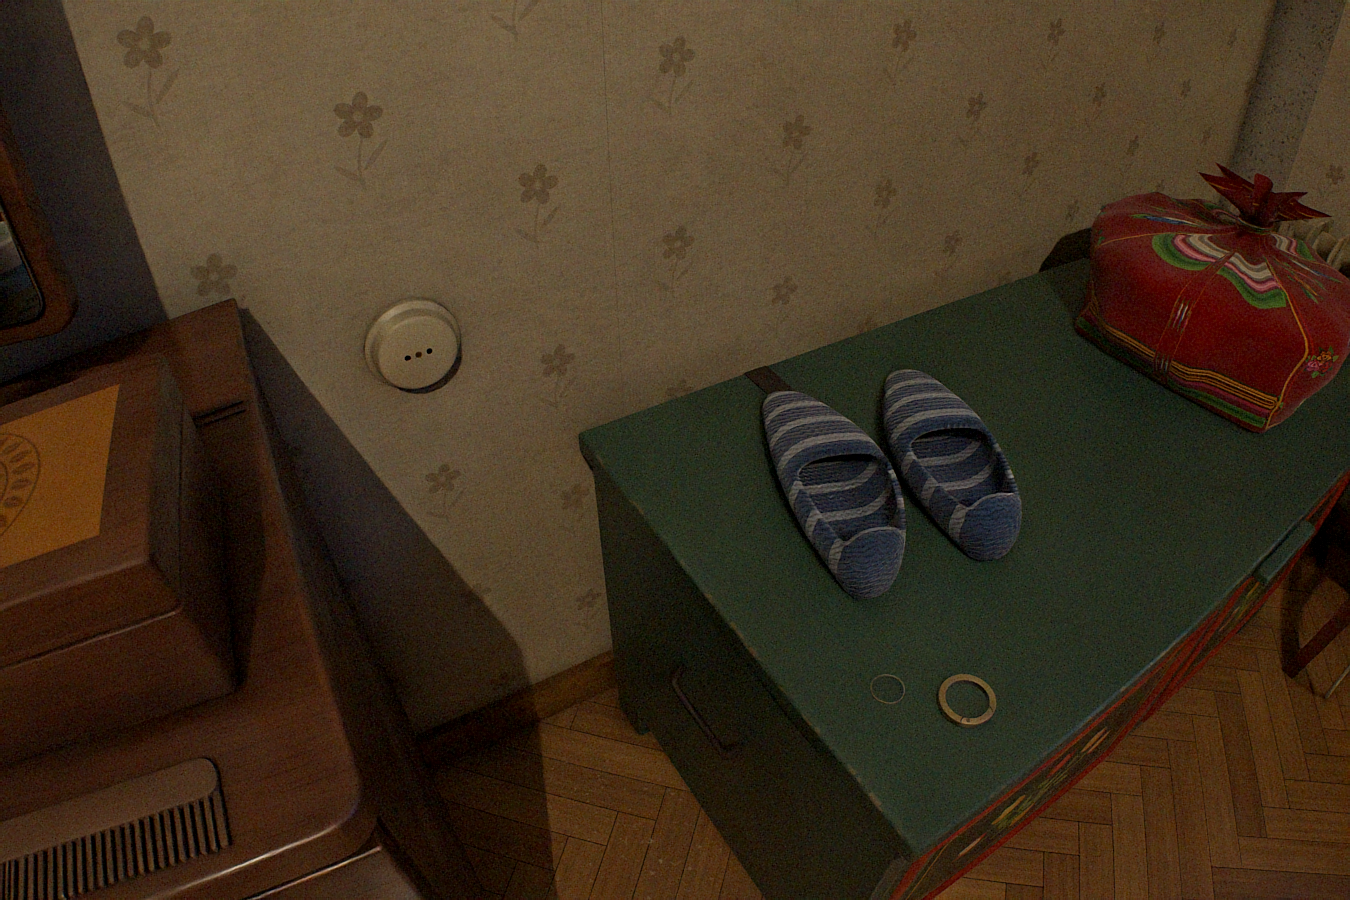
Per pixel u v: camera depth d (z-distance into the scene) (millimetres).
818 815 594
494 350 707
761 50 659
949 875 746
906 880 576
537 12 544
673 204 713
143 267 498
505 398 744
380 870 278
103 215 462
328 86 500
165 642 249
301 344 604
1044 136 924
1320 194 1110
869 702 530
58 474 257
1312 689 1038
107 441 272
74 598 221
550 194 644
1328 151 1067
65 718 245
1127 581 603
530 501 839
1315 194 1119
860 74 728
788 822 660
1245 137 1198
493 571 871
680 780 1000
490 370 717
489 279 662
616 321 759
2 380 477
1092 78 907
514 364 727
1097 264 821
